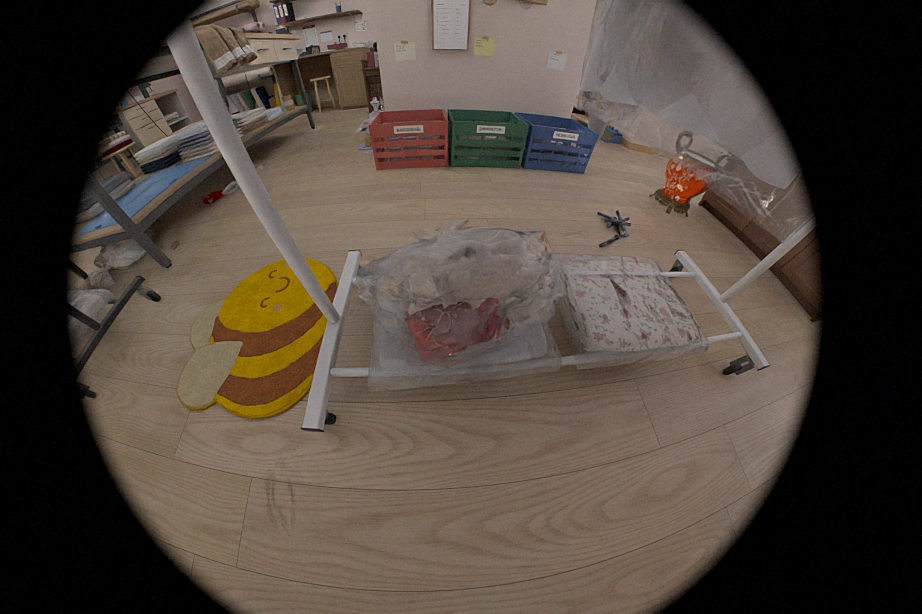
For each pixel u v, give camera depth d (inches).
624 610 9.93
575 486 16.19
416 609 11.09
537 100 53.76
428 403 20.87
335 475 16.74
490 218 39.57
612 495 15.43
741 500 12.97
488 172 52.03
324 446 18.12
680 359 22.94
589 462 17.29
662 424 18.67
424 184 47.52
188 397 18.91
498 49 44.32
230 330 24.34
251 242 36.00
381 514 15.17
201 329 24.24
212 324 24.76
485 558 13.32
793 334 24.10
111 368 20.01
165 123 70.83
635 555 12.29
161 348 22.70
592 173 55.76
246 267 32.05
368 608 10.94
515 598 11.46
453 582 12.31
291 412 19.73
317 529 14.06
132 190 35.20
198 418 18.25
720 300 22.62
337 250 34.13
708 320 26.38
